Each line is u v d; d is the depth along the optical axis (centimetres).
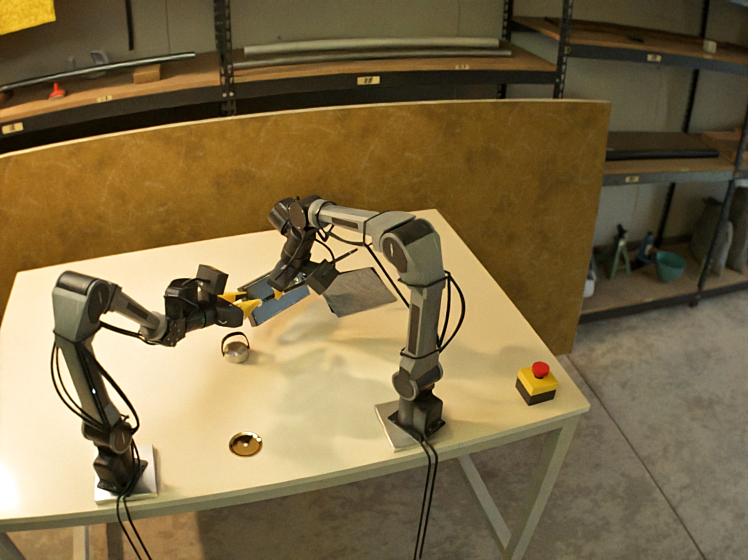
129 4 201.6
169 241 204.3
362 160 207.9
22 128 171.9
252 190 203.3
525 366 139.8
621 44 209.1
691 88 282.5
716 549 185.1
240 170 198.7
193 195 198.5
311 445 120.2
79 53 208.3
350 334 149.1
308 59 195.7
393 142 207.4
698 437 233.1
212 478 112.2
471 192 224.7
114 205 192.4
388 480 221.8
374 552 195.5
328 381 135.5
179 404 128.2
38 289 162.7
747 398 250.7
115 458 103.0
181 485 110.3
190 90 182.6
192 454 116.9
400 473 224.5
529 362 141.0
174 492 108.8
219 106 238.6
